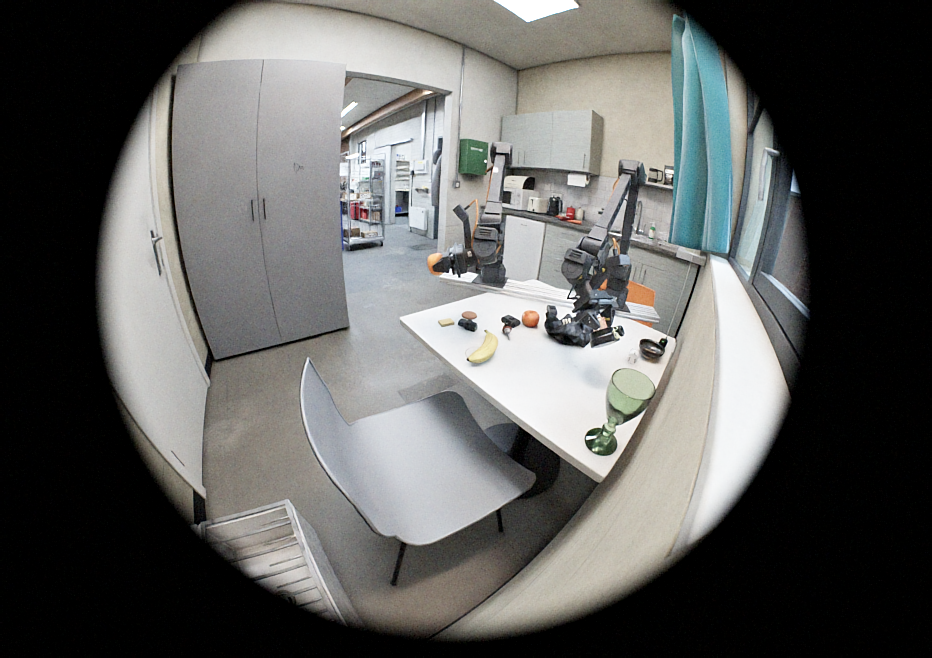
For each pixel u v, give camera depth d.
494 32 2.056
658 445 0.248
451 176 3.010
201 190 1.113
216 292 1.357
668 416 0.304
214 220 1.230
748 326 0.220
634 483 0.232
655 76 1.715
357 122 6.546
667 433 0.239
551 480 0.968
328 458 0.398
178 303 1.035
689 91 0.616
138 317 0.599
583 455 0.407
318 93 1.359
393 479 0.604
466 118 2.839
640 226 2.359
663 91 1.718
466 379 0.642
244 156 1.227
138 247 0.647
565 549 0.286
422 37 2.107
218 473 0.745
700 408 0.157
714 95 0.504
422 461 0.674
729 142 0.513
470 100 2.774
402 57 2.100
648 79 1.787
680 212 0.808
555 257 2.714
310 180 1.567
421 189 5.523
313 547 0.507
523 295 1.094
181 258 1.180
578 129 2.367
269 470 0.867
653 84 1.769
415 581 0.550
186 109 0.857
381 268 3.623
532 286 1.151
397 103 4.668
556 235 2.650
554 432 0.468
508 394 0.579
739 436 0.088
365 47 1.846
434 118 4.683
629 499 0.197
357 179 8.611
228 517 0.446
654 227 2.167
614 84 2.103
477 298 1.074
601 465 0.379
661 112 1.824
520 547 0.682
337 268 1.908
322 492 0.843
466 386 1.611
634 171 0.695
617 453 0.398
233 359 1.532
